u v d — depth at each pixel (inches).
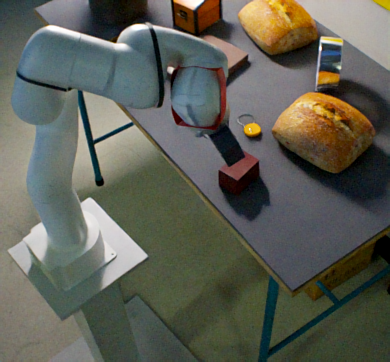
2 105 103.26
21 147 96.18
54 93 33.90
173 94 34.04
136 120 55.62
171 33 33.79
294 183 49.54
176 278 78.60
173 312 75.34
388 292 75.13
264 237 46.15
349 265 73.58
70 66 31.74
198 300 76.28
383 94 56.15
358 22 61.93
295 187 49.26
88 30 65.49
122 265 47.57
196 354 71.44
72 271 45.34
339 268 72.28
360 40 63.03
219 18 65.05
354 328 72.45
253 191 49.22
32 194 40.32
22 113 34.19
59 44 31.46
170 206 86.58
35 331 74.51
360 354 70.18
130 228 84.37
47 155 40.58
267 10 59.57
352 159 48.97
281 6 59.88
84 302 45.58
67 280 45.78
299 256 44.84
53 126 41.96
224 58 34.94
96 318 52.91
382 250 78.61
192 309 75.48
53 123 41.83
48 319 75.55
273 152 51.96
